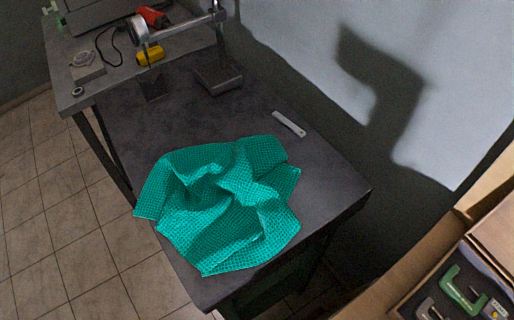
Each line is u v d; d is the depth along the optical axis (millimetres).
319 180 595
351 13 571
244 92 755
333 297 1285
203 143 657
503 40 346
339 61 679
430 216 649
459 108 466
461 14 381
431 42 452
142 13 1151
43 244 1436
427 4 421
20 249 1412
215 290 472
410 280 468
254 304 1096
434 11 417
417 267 480
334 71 712
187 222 519
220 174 584
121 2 1185
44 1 1779
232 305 700
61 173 1723
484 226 445
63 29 1256
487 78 394
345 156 845
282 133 670
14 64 1929
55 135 1925
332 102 779
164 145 657
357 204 589
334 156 629
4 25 1713
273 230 509
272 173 603
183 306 1273
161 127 690
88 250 1426
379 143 697
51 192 1639
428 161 586
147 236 1479
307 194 577
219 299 496
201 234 525
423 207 658
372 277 1032
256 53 989
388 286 465
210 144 648
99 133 1915
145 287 1322
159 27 1118
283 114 705
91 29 1222
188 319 1238
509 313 410
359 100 687
